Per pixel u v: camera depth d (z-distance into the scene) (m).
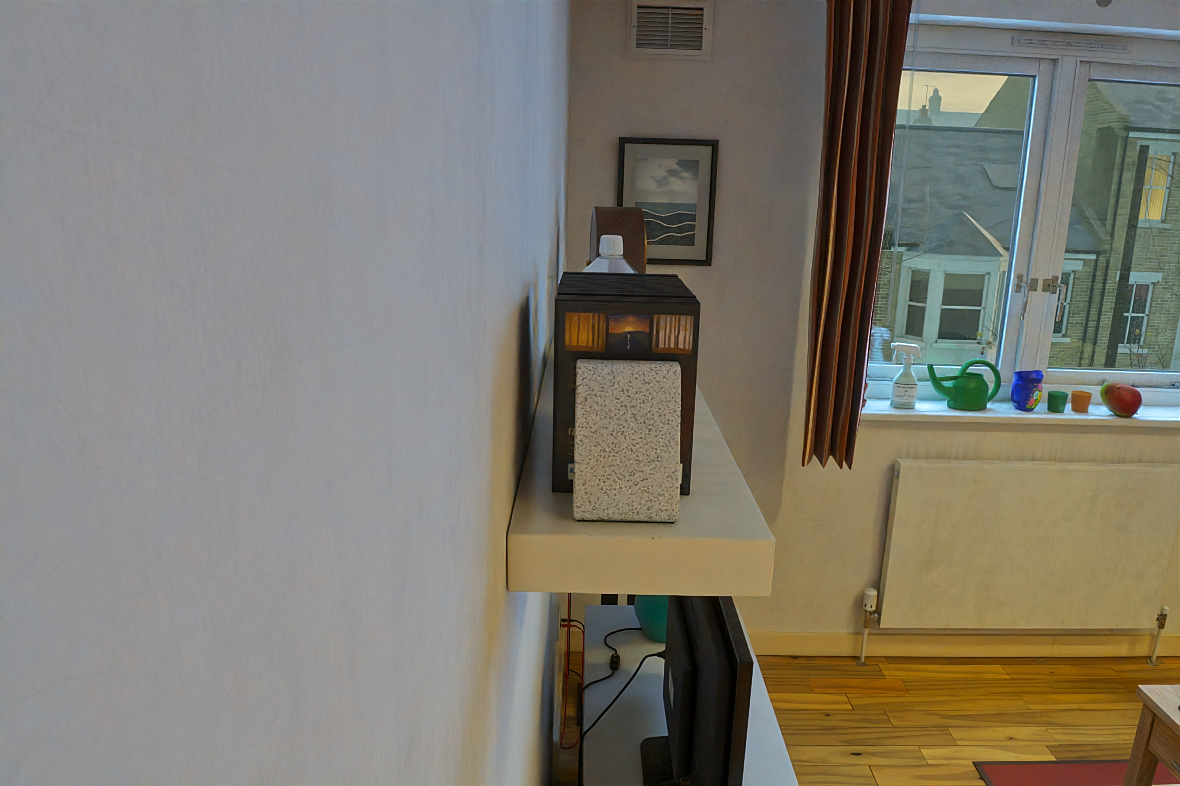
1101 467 2.826
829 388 2.532
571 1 2.470
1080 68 2.751
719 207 2.686
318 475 0.215
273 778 0.185
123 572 0.122
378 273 0.272
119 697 0.121
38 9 0.098
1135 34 2.657
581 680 2.883
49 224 0.103
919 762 2.505
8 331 0.096
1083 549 2.902
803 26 2.550
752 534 0.767
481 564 0.575
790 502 2.935
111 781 0.119
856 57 2.337
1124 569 2.922
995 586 2.936
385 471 0.289
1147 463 2.872
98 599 0.116
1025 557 2.909
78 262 0.109
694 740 1.455
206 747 0.151
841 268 2.464
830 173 2.412
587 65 2.579
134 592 0.125
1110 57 2.717
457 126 0.424
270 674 0.183
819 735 2.628
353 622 0.251
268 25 0.172
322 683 0.221
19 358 0.098
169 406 0.136
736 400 2.844
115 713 0.120
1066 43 2.696
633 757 1.743
